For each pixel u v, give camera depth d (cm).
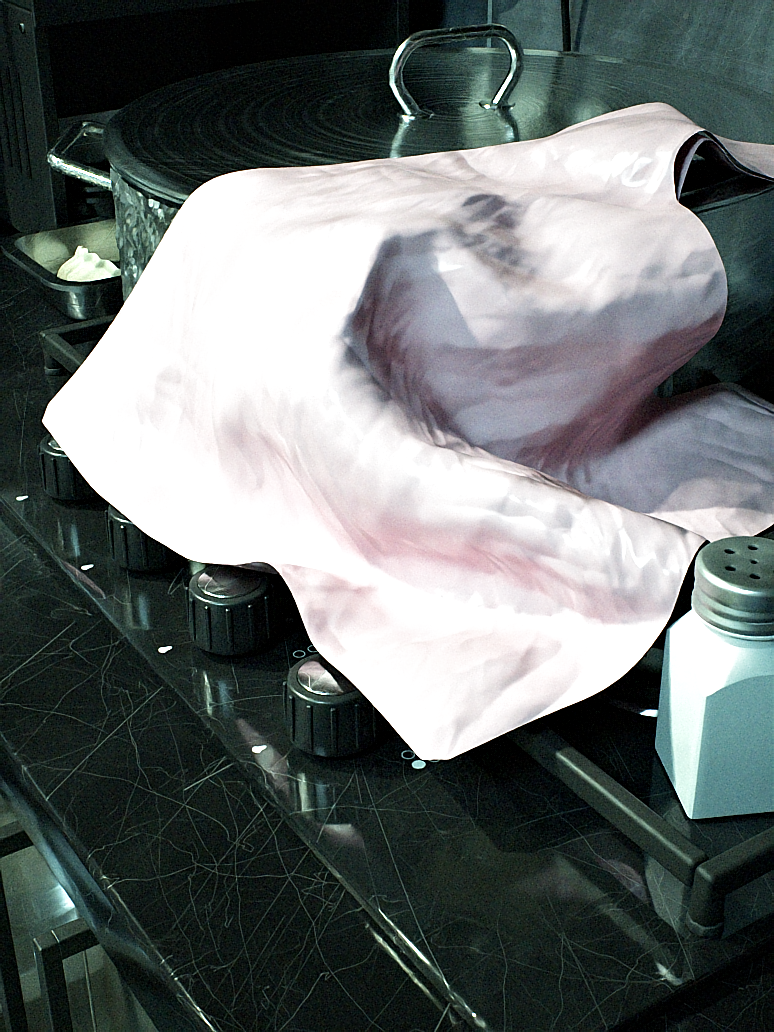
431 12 127.9
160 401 71.0
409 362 64.3
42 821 57.9
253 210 68.8
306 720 56.6
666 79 92.3
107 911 53.2
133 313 72.9
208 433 67.4
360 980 48.8
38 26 104.3
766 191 72.8
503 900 50.8
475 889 51.3
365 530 61.2
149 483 70.1
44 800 57.2
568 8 111.3
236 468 66.7
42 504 76.3
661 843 49.6
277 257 65.9
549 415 66.1
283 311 64.0
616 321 64.2
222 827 55.5
